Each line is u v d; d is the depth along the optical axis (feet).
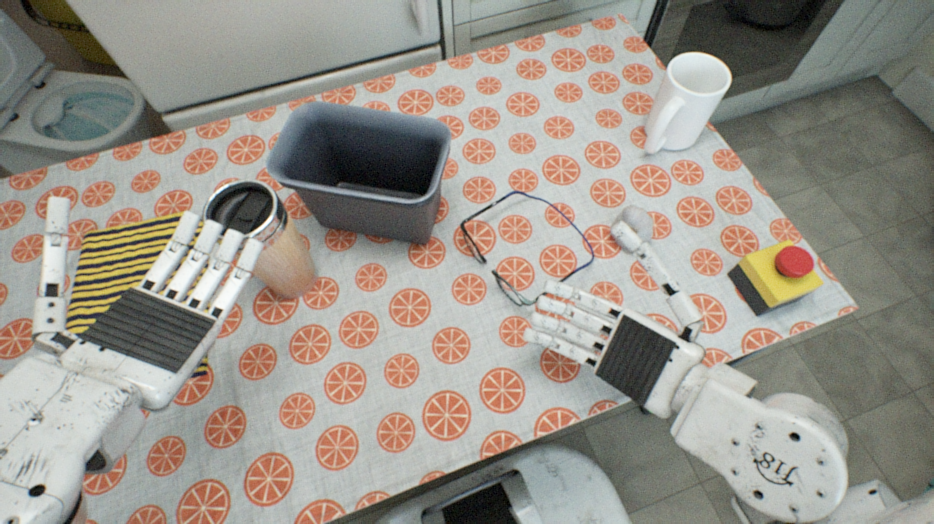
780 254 1.860
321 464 1.779
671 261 2.145
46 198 2.365
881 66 6.058
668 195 2.310
